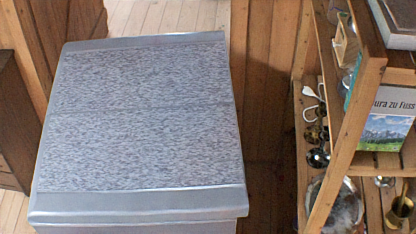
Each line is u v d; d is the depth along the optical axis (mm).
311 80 1948
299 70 1910
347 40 1149
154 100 1720
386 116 932
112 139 1596
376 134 981
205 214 1413
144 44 1943
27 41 2049
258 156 2556
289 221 1891
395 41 780
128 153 1553
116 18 3582
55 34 2417
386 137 985
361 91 816
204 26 3468
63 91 1769
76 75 1830
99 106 1707
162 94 1741
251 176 2531
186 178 1479
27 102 2325
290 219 1897
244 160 2597
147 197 1427
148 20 3544
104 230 1473
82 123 1651
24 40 2024
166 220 1429
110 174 1494
